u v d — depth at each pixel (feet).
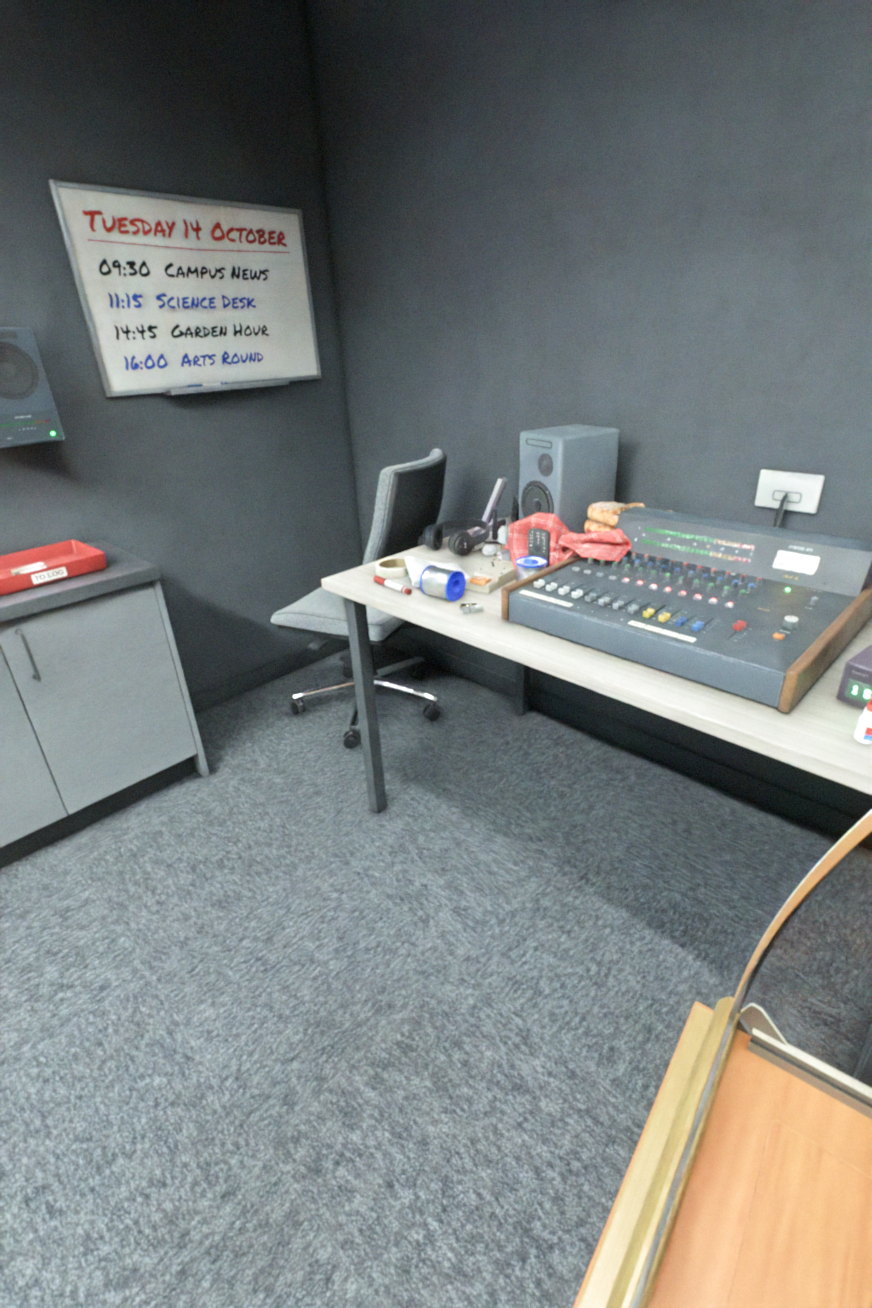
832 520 4.855
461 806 6.235
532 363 6.193
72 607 5.359
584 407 5.969
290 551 8.352
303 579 8.633
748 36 4.216
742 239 4.628
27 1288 3.169
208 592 7.676
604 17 4.754
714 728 3.074
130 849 5.885
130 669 5.874
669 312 5.150
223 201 6.498
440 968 4.648
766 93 4.251
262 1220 3.365
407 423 7.682
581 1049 4.088
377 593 4.782
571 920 4.980
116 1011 4.453
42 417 5.584
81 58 5.432
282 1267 3.194
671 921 4.937
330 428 8.253
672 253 4.983
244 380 7.205
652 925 4.911
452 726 7.520
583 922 4.959
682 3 4.400
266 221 6.880
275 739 7.422
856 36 3.868
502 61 5.387
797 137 4.218
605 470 5.516
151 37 5.737
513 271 5.991
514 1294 3.071
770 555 4.138
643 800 6.210
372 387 7.890
